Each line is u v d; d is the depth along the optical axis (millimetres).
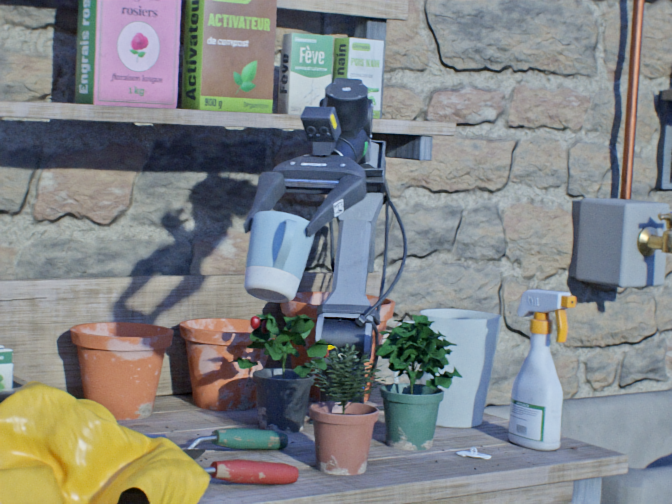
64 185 2223
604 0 2844
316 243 2498
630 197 2854
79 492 1610
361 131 1970
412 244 2618
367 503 1803
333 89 1937
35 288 2172
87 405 1725
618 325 2929
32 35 2186
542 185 2800
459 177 2664
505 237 2749
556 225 2823
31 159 2200
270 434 1967
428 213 2638
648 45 2912
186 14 2192
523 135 2759
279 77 2293
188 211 2367
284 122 2178
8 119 2181
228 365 2204
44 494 1555
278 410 2084
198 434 2051
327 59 2289
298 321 2089
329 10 2375
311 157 1913
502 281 2762
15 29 2169
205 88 2163
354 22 2506
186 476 1604
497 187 2735
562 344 2866
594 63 2847
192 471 1619
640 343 2989
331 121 1872
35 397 1638
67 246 2247
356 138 1953
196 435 2049
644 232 2746
